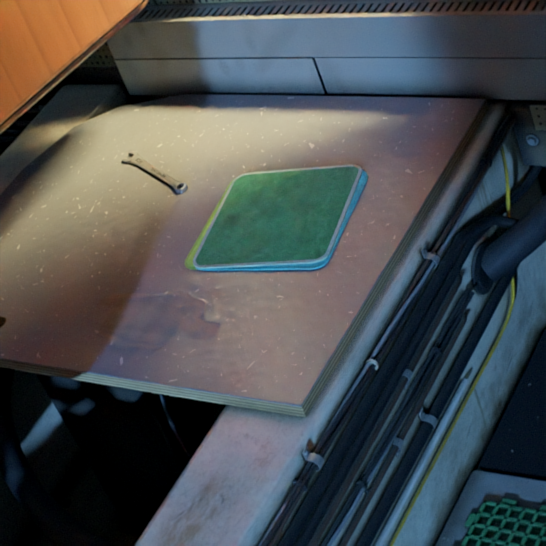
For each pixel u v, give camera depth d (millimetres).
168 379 1737
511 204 1974
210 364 1732
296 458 1593
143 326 1833
